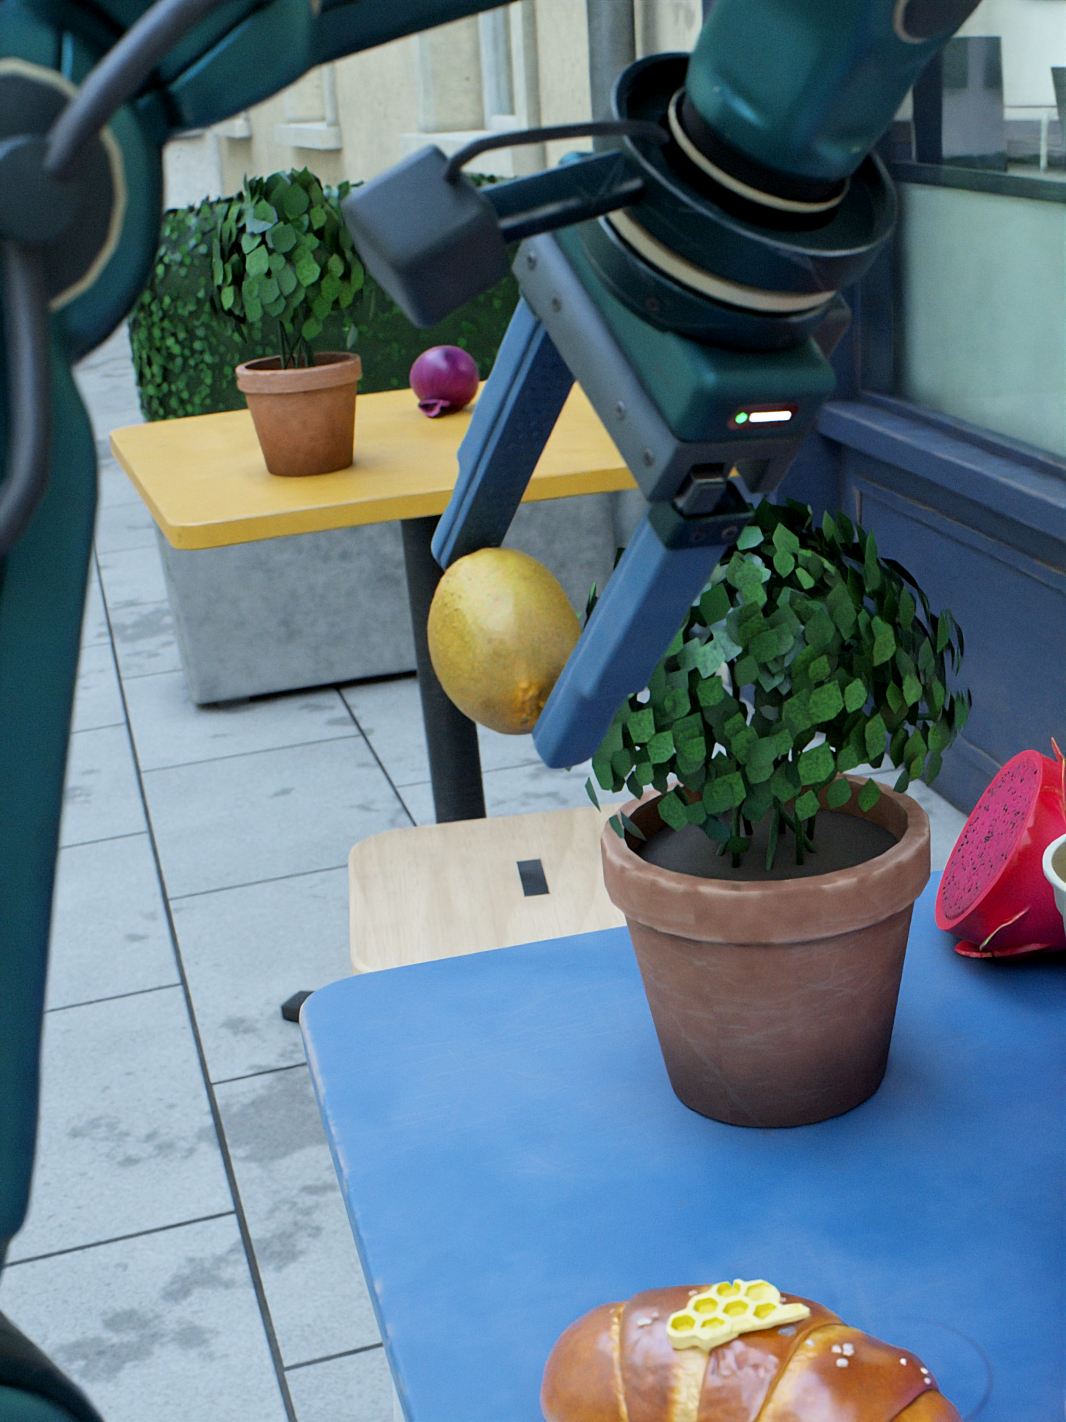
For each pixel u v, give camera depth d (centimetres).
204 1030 231.4
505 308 329.3
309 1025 76.3
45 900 28.9
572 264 42.7
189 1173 202.4
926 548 286.7
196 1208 196.4
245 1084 219.6
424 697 204.3
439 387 198.3
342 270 164.7
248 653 338.2
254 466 178.7
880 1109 70.7
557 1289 60.6
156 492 169.6
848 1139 68.9
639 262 39.3
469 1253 62.3
